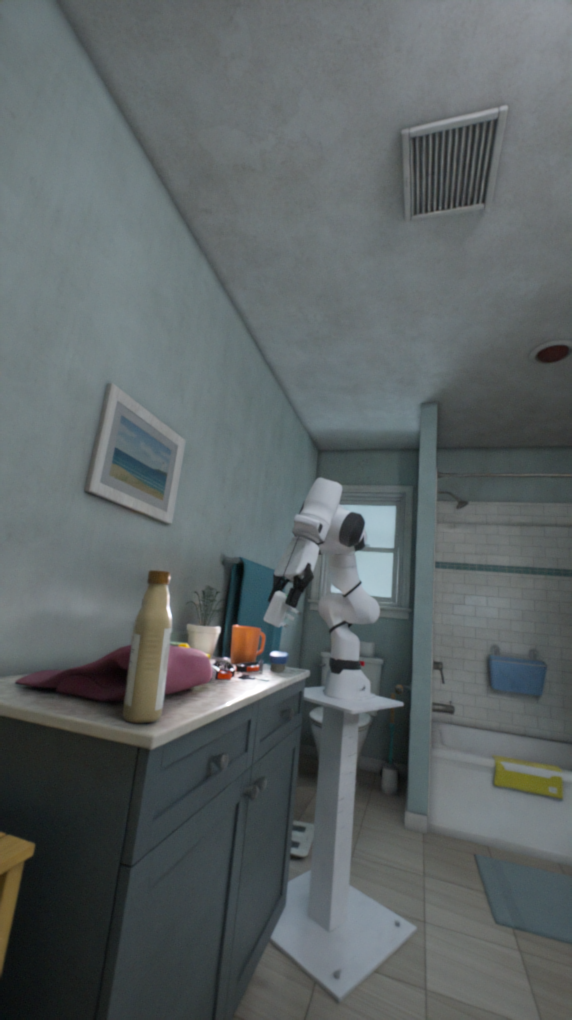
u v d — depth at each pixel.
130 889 0.626
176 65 1.150
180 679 0.899
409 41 1.055
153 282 1.448
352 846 2.008
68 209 1.101
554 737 2.774
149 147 1.367
